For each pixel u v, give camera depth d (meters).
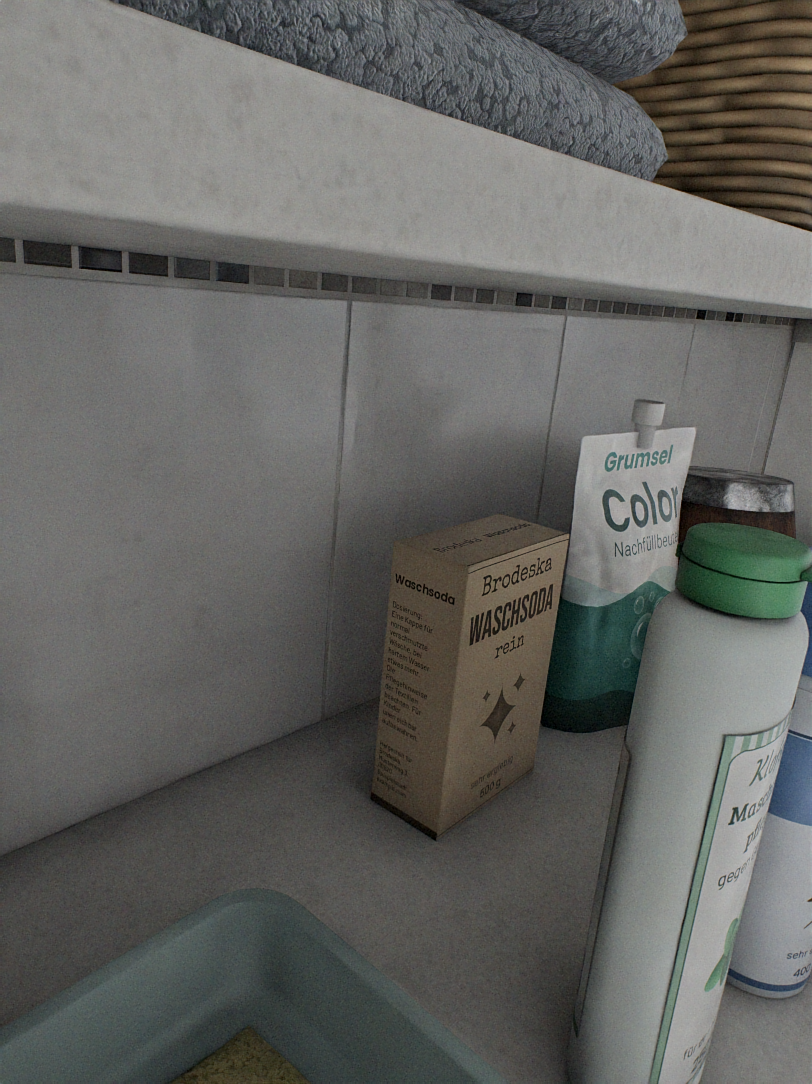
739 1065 0.356
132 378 0.418
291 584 0.540
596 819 0.511
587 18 0.201
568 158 0.151
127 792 0.489
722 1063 0.356
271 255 0.186
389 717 0.484
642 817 0.287
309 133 0.109
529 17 0.195
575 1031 0.333
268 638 0.538
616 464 0.579
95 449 0.414
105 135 0.090
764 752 0.275
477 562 0.432
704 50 0.339
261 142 0.104
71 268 0.383
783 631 0.270
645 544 0.594
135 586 0.453
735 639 0.262
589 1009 0.321
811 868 0.368
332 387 0.519
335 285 0.498
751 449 1.087
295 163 0.109
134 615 0.458
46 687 0.431
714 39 0.336
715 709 0.264
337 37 0.148
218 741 0.531
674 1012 0.301
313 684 0.583
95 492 0.421
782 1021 0.380
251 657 0.532
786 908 0.375
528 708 0.525
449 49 0.168
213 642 0.505
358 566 0.583
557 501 0.761
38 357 0.382
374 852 0.463
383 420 0.561
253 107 0.102
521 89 0.186
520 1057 0.349
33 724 0.432
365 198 0.119
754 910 0.381
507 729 0.509
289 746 0.559
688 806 0.276
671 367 0.854
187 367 0.439
